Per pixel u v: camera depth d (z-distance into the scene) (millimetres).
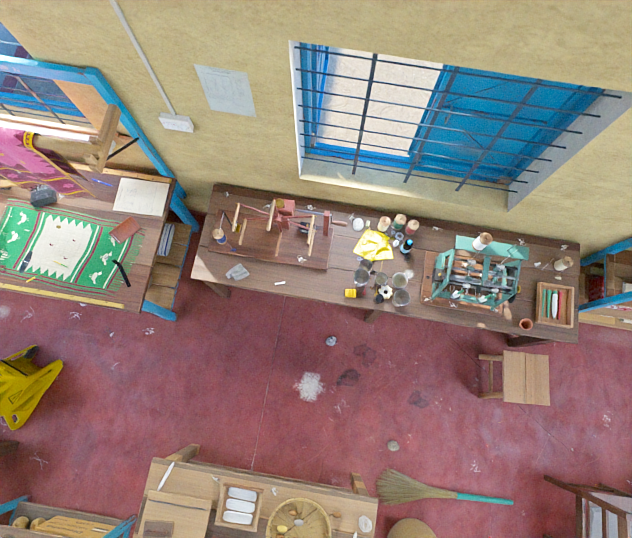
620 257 2643
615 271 2621
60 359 3166
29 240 2551
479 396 3107
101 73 1804
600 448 3050
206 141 2248
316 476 2990
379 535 2904
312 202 2690
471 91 1877
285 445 3037
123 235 2530
